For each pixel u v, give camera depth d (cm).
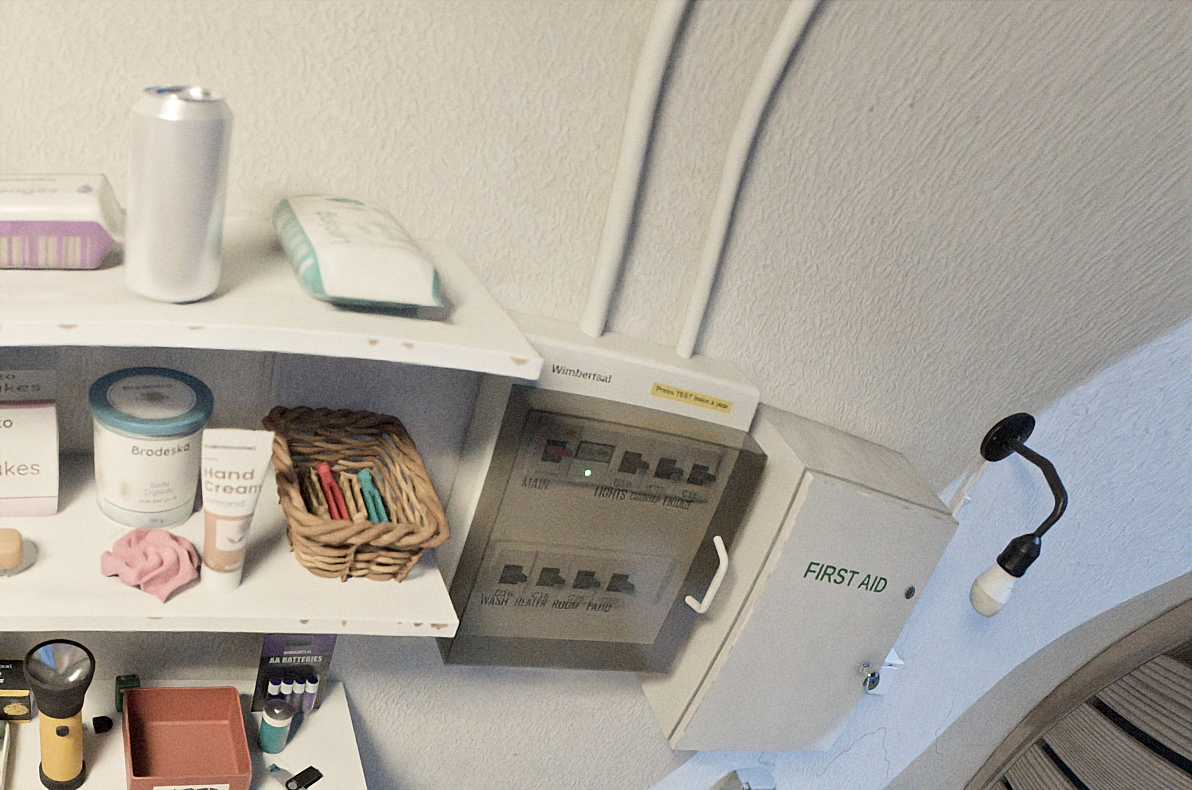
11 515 86.6
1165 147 65.2
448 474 97.8
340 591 83.0
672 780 142.9
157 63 62.9
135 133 52.2
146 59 62.5
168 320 59.6
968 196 65.9
